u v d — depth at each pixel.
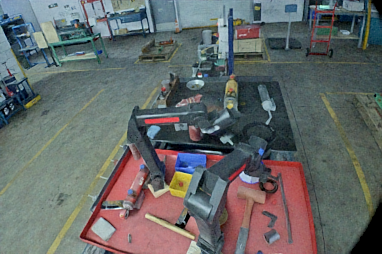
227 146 1.143
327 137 2.251
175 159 1.143
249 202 0.822
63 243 1.783
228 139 0.789
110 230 0.844
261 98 1.400
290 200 0.824
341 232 1.399
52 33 5.834
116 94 4.133
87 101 4.104
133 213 0.917
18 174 2.663
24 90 4.495
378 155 1.859
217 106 1.476
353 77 3.147
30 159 2.894
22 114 4.176
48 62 6.852
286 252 0.664
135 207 0.931
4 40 4.409
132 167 1.150
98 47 7.681
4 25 7.781
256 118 1.292
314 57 3.986
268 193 0.865
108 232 0.835
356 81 3.037
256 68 3.999
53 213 2.077
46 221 2.004
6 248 1.773
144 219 0.884
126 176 1.104
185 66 4.691
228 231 0.777
